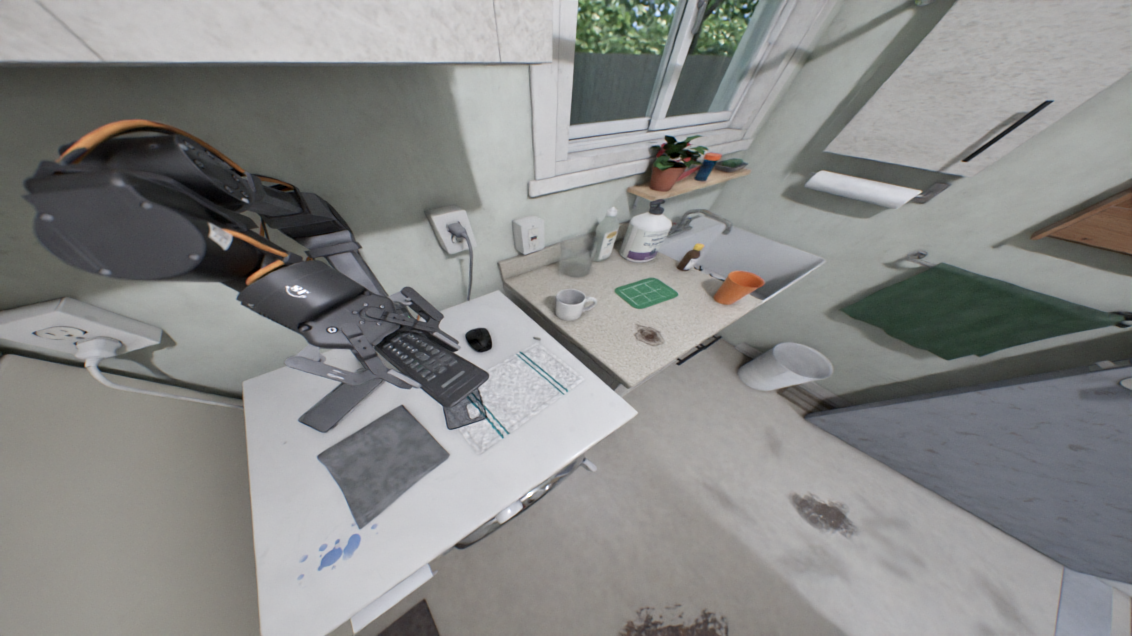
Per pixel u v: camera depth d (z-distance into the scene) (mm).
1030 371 865
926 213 834
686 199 1125
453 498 436
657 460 1230
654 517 1079
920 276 874
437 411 540
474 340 631
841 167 911
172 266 145
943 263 832
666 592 929
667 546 1016
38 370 376
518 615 886
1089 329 700
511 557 987
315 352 221
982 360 931
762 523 1070
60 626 266
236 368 619
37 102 265
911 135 700
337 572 373
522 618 882
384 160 455
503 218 689
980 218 767
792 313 1324
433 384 245
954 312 856
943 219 816
